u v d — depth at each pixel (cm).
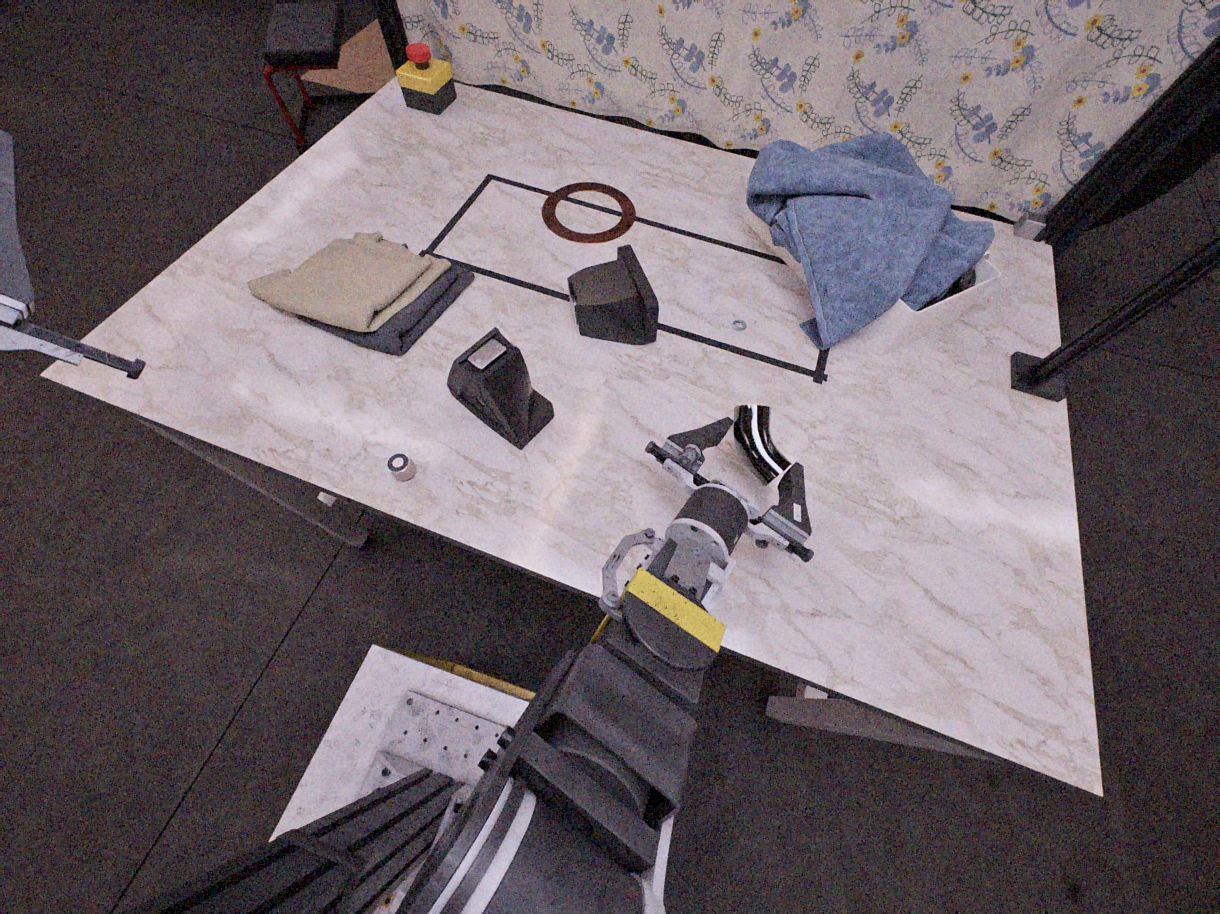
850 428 55.4
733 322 62.1
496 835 15.5
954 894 93.9
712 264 67.3
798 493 43.2
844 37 63.4
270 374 55.7
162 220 173.6
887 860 96.0
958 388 58.8
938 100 66.0
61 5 244.2
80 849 91.8
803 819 98.6
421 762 60.3
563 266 65.9
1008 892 94.4
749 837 96.8
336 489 49.4
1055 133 64.9
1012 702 42.6
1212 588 125.0
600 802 19.5
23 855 91.1
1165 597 123.4
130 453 130.5
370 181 72.8
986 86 63.1
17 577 114.4
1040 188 69.9
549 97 84.4
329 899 29.0
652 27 70.9
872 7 60.2
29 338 23.9
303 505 94.7
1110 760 105.7
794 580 46.9
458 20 78.3
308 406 53.9
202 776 97.9
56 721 101.3
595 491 50.4
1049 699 42.8
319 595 115.3
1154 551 129.2
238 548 119.7
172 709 103.1
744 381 58.0
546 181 74.5
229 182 185.0
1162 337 166.4
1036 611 46.4
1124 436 146.3
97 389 53.8
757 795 100.2
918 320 55.8
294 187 71.4
